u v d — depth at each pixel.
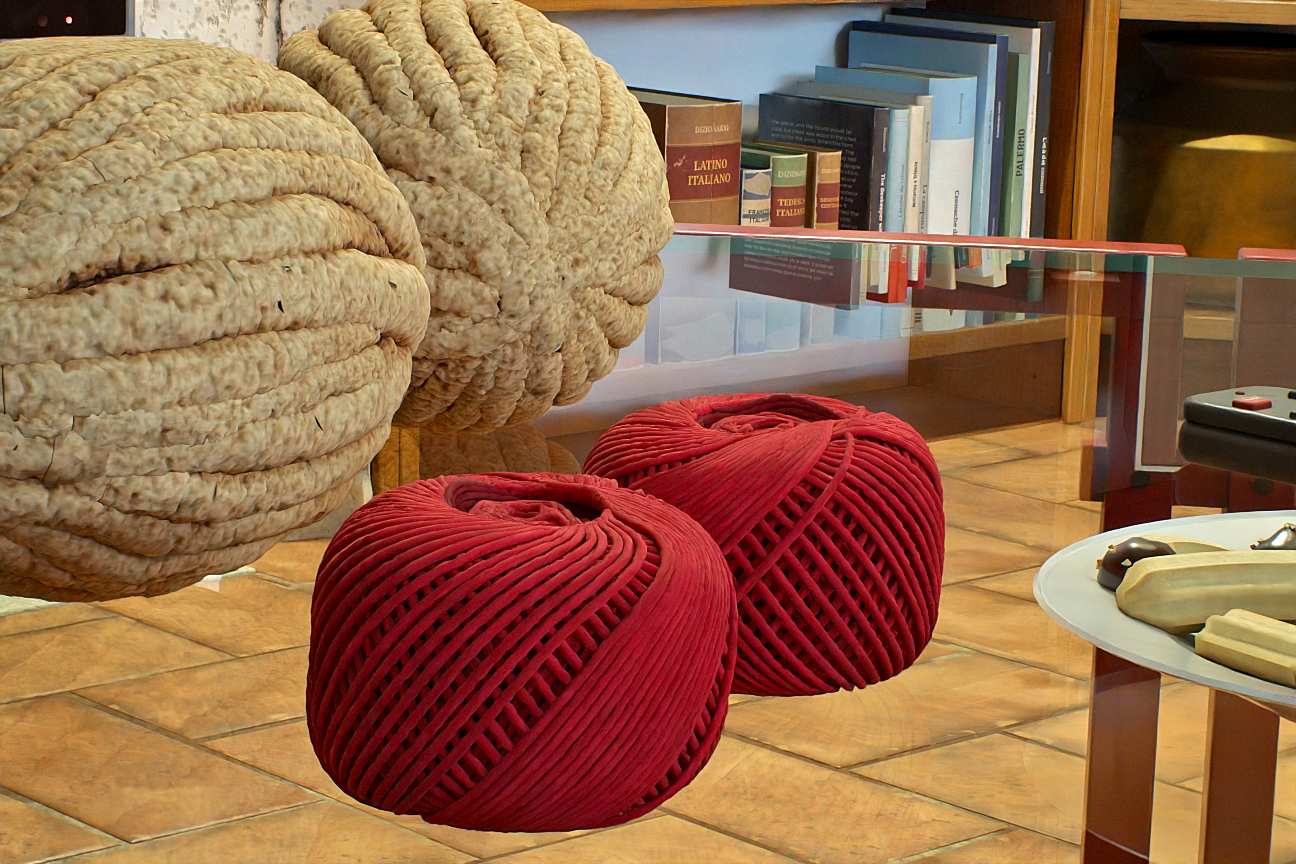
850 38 2.990
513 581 0.599
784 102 2.868
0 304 0.694
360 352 0.759
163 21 2.311
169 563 0.747
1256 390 0.999
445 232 0.920
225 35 2.348
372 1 1.007
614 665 0.600
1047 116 2.940
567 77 0.955
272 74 0.775
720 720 0.625
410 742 0.606
